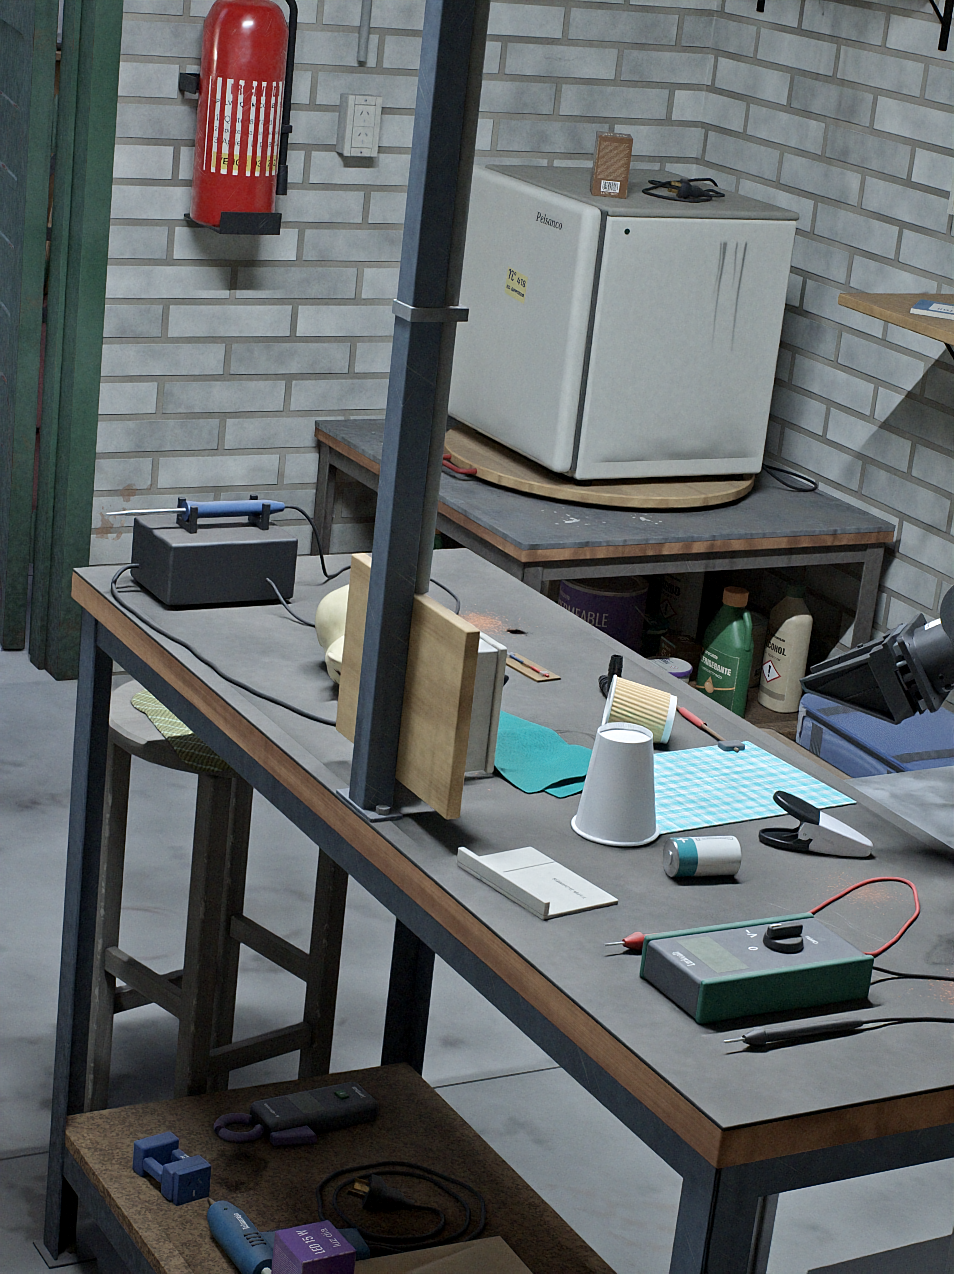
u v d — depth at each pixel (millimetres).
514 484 4664
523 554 4383
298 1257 2600
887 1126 1858
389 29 4902
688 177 5336
